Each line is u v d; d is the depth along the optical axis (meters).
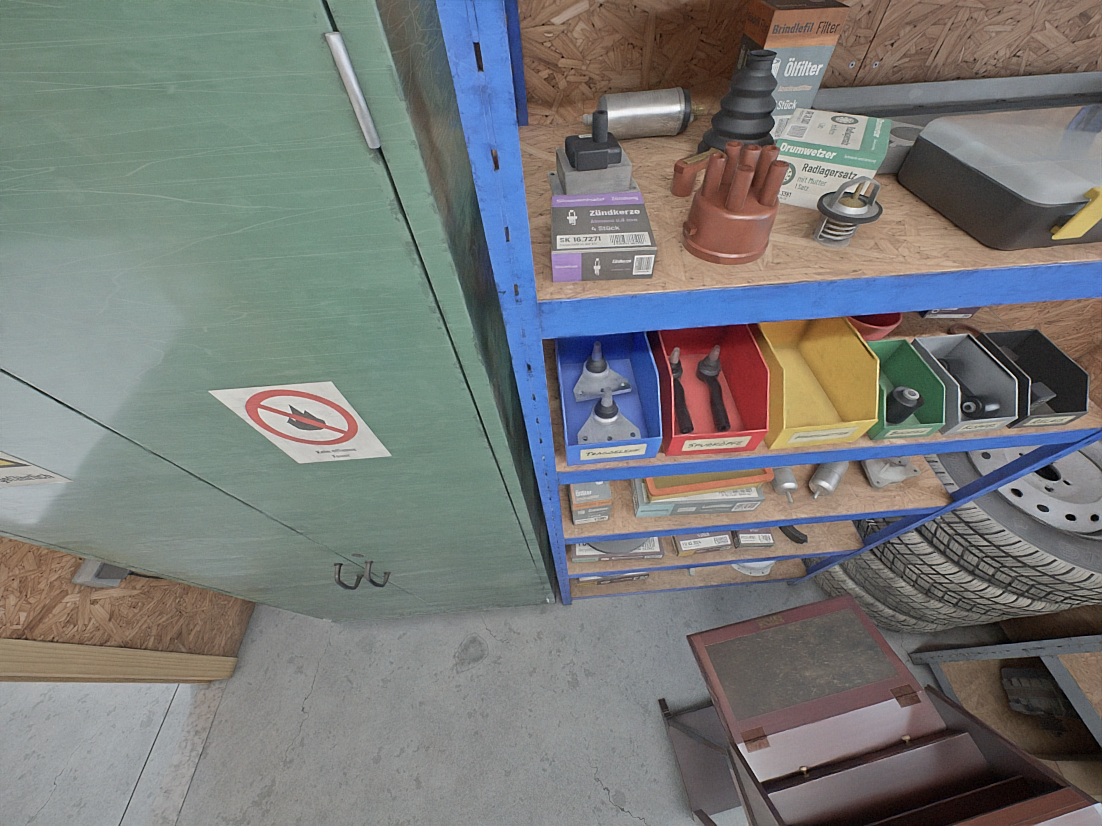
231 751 1.360
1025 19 0.548
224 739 1.380
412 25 0.248
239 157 0.238
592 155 0.419
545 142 0.559
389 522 0.733
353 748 1.355
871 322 0.738
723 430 0.654
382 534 0.782
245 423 0.453
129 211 0.258
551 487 0.661
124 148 0.230
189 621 1.354
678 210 0.434
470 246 0.381
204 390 0.403
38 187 0.243
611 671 1.464
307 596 1.152
